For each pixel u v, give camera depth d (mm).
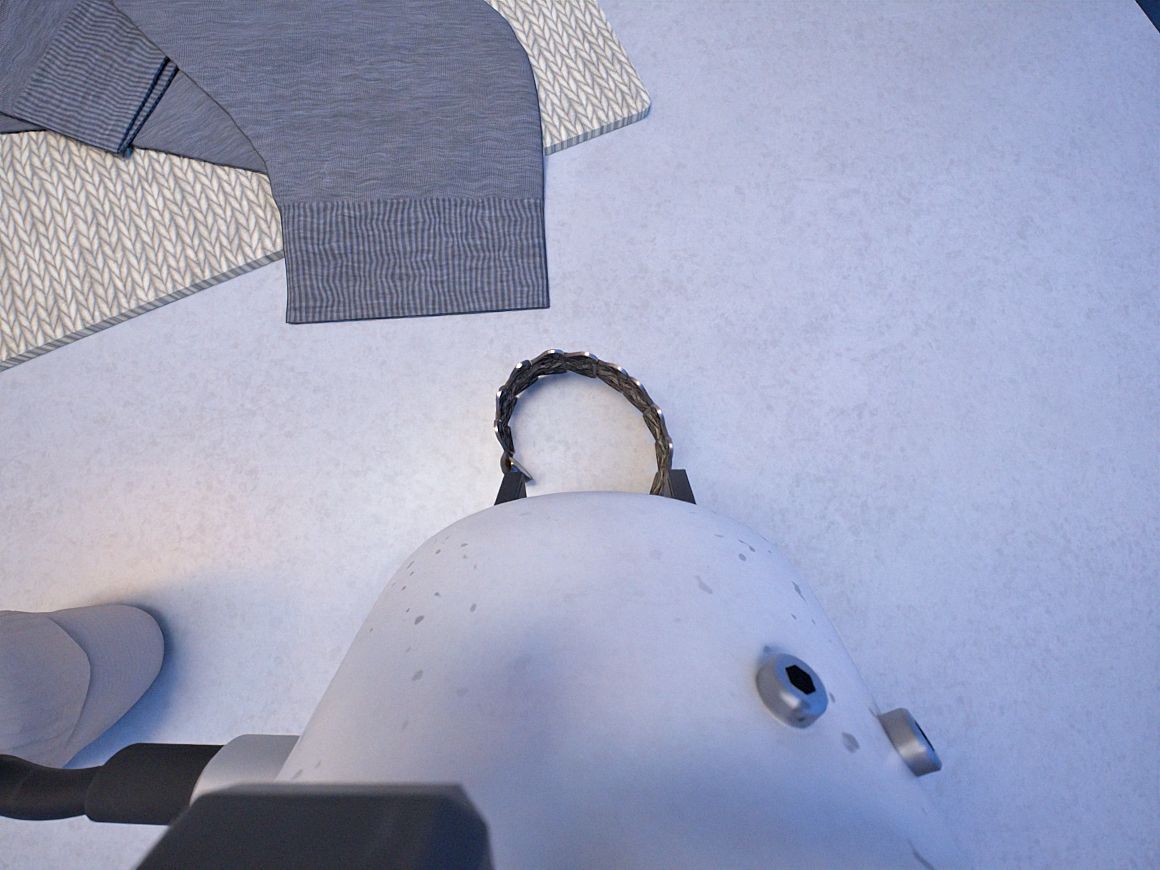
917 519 155
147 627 133
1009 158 179
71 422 149
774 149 175
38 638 107
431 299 158
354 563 146
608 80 173
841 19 186
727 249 168
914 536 154
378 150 159
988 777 143
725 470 155
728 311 164
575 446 154
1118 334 169
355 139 159
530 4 177
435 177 159
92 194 158
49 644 108
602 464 154
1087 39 190
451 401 155
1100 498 158
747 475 155
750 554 59
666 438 129
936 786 142
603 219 168
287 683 139
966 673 147
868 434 159
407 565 64
